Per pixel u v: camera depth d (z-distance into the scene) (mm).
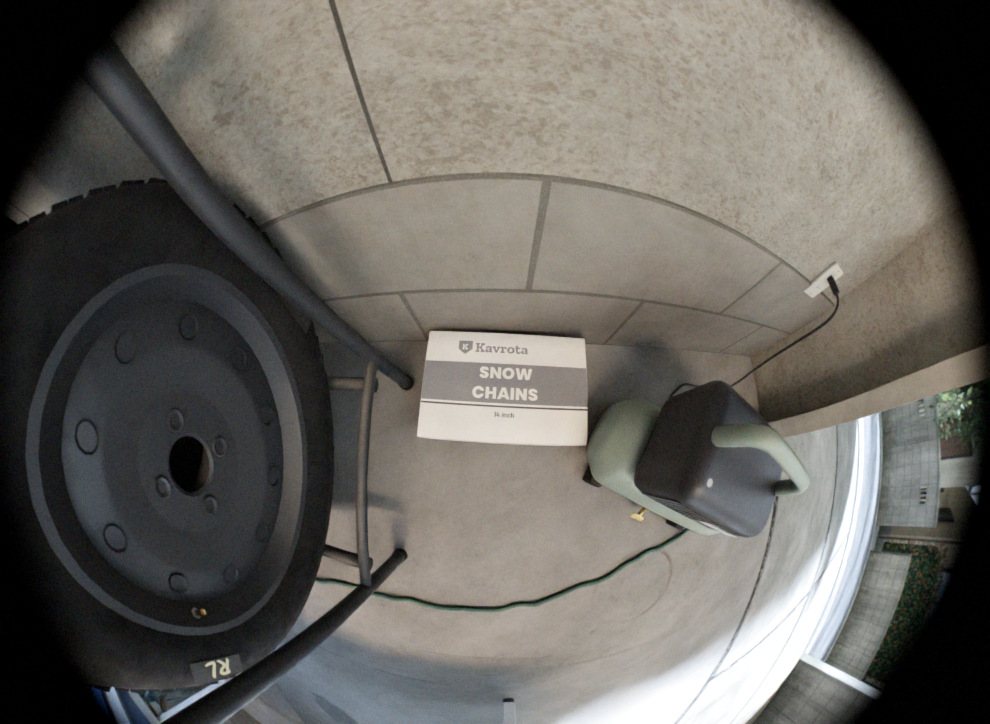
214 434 169
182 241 85
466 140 161
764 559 331
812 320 249
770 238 157
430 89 108
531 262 318
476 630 395
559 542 454
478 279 360
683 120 91
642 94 85
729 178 121
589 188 195
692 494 182
